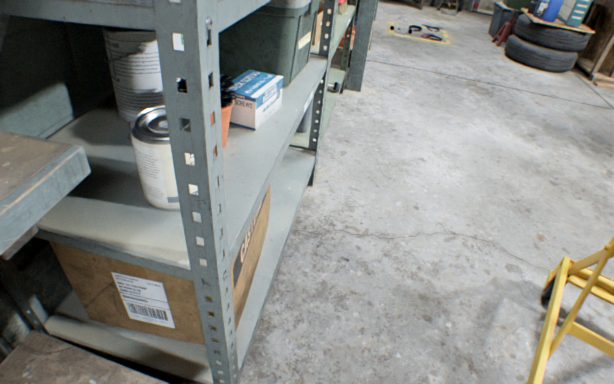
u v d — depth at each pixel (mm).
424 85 2428
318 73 1047
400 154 1704
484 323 1023
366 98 2161
